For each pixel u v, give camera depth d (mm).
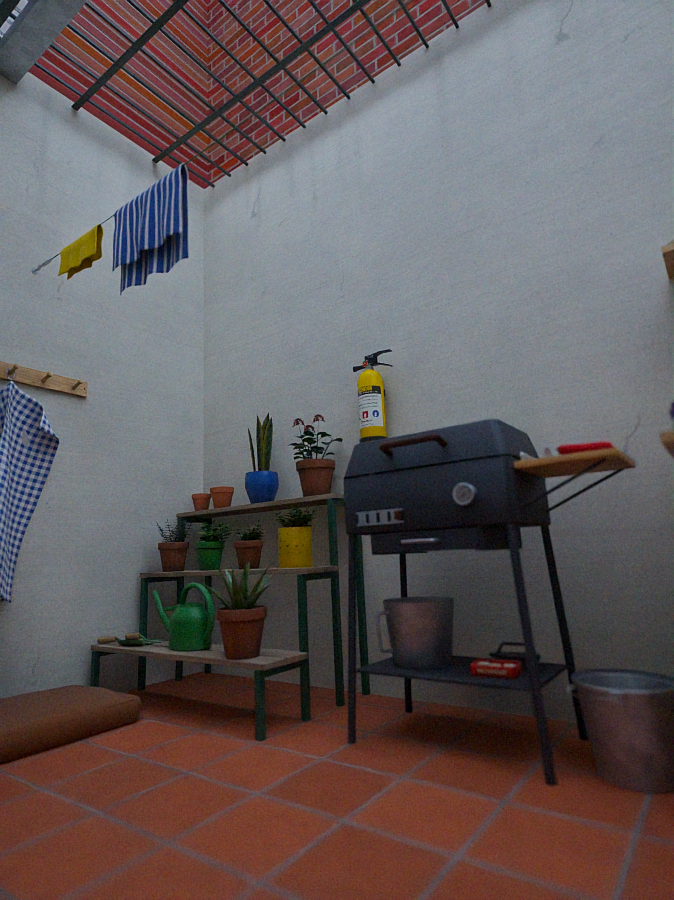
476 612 1896
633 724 1201
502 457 1411
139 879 942
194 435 2878
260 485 2395
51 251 2388
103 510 2392
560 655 1717
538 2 2081
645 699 1199
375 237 2400
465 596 1928
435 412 2101
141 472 2579
